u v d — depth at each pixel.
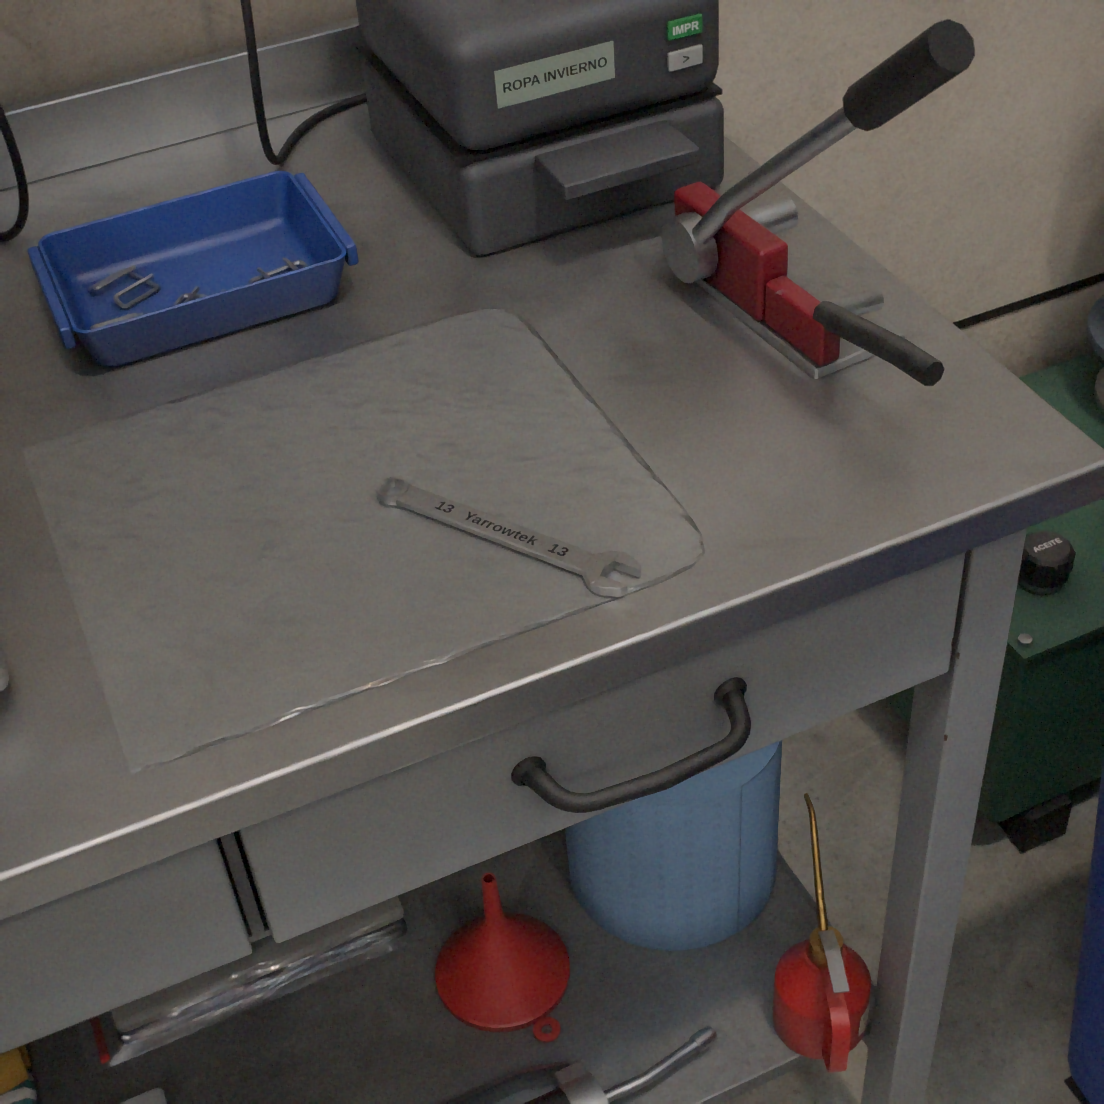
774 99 1.524
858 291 1.047
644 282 1.072
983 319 1.848
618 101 1.075
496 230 1.095
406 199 1.177
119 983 0.854
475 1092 1.316
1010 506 0.887
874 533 0.869
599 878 1.399
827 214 1.638
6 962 0.808
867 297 0.989
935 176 1.669
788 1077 1.588
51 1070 1.377
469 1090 1.338
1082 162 1.748
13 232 1.153
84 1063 1.380
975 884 1.745
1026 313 1.856
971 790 1.114
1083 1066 1.360
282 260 1.117
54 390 1.024
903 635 0.965
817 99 1.545
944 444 0.923
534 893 1.485
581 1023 1.379
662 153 1.060
